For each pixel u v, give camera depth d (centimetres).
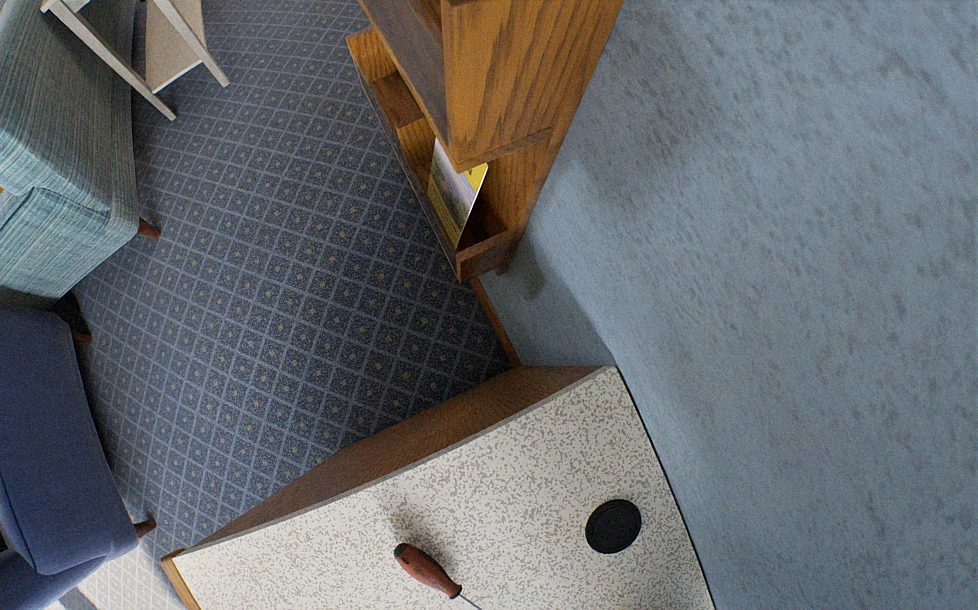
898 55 5.1
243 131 122.3
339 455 88.5
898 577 8.9
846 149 8.5
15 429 58.9
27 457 59.5
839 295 11.1
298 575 34.2
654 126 17.6
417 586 34.5
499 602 34.4
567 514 35.9
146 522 98.0
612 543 35.3
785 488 17.8
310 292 114.9
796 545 17.5
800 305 13.4
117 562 98.4
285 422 109.4
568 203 32.2
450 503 35.9
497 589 34.6
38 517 54.4
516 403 46.4
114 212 89.6
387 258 116.7
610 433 37.1
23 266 71.5
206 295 114.0
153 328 112.0
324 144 121.7
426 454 40.7
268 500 57.1
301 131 122.4
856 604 11.9
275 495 60.4
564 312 47.6
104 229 88.8
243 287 114.7
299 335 113.1
